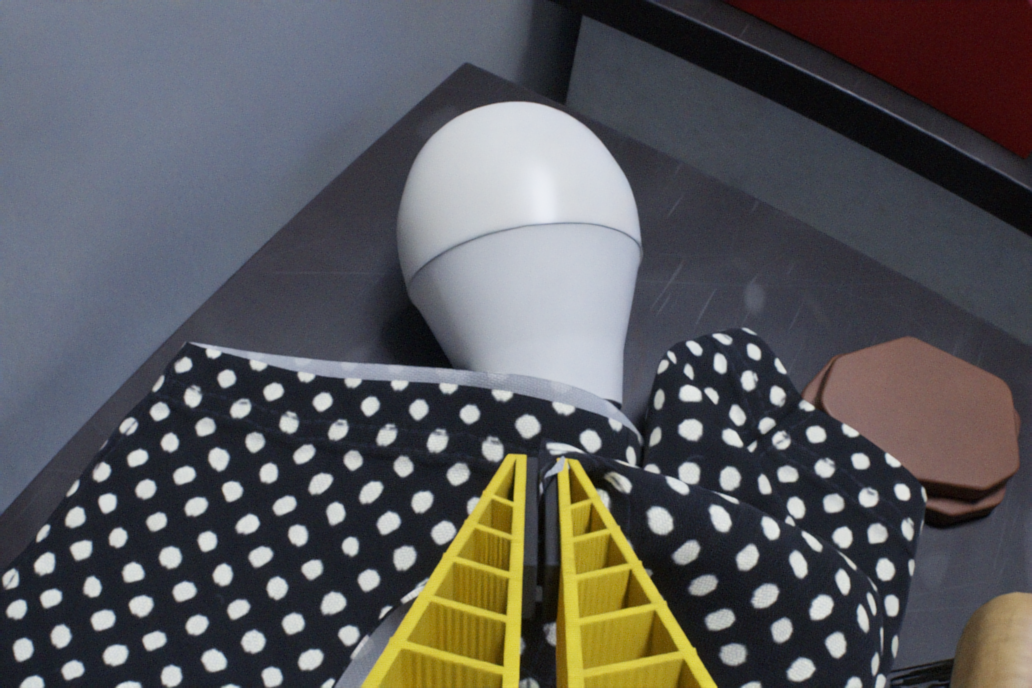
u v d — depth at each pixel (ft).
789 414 0.715
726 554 0.491
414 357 0.745
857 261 0.881
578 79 1.346
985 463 0.701
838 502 0.670
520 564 0.362
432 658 0.297
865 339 0.821
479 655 0.329
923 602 0.670
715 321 0.809
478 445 0.609
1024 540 0.713
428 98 0.938
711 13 1.112
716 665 0.512
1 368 0.621
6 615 0.546
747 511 0.506
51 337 0.662
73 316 0.676
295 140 0.856
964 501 0.703
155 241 0.732
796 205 1.301
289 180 0.884
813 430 0.704
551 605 0.385
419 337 0.757
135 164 0.659
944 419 0.722
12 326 0.613
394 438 0.638
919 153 1.058
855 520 0.662
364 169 0.865
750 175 1.308
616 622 0.326
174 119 0.675
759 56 1.085
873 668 0.529
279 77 0.777
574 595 0.340
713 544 0.486
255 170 0.819
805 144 1.218
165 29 0.611
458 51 1.082
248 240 0.870
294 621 0.593
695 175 0.921
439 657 0.295
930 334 0.837
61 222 0.613
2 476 0.675
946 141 1.028
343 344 0.743
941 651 0.646
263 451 0.659
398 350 0.747
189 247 0.783
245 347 0.729
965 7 0.949
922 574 0.684
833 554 0.538
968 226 1.162
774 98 1.117
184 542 0.615
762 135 1.246
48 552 0.589
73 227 0.628
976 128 1.049
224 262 0.849
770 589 0.503
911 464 0.691
